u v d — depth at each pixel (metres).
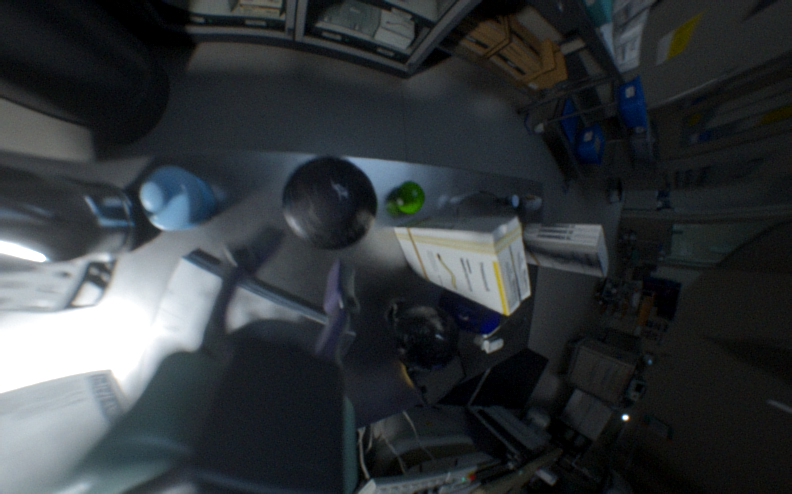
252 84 0.904
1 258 0.109
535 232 0.467
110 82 0.437
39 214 0.108
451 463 1.109
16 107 0.534
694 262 2.920
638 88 1.038
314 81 1.029
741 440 2.153
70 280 0.167
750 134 1.695
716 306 2.561
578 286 2.866
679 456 2.295
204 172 0.266
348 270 0.130
